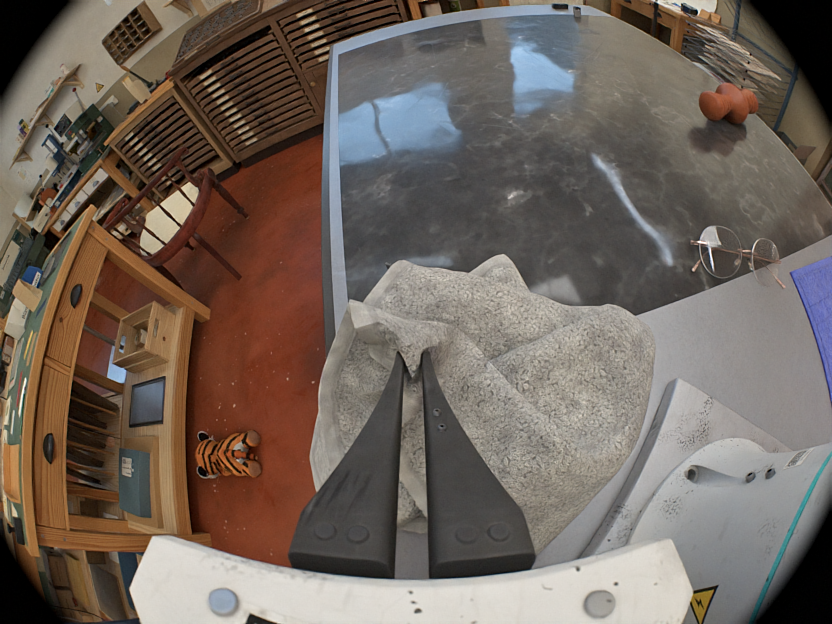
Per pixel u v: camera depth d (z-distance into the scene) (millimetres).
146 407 1219
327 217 341
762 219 205
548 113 336
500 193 295
